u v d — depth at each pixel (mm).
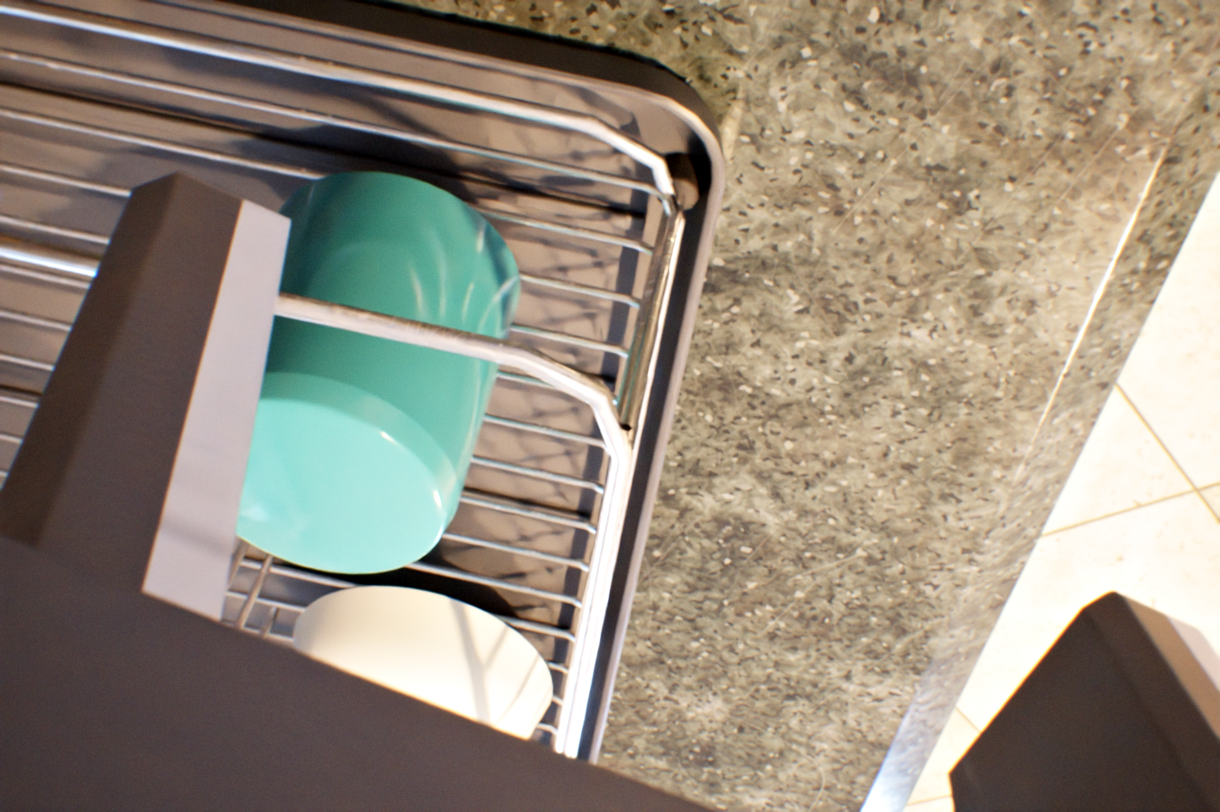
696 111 536
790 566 720
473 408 543
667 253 530
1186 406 1907
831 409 648
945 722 804
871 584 719
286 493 534
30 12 538
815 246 592
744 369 641
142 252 94
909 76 535
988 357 615
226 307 93
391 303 530
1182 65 515
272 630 775
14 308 681
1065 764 119
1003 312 599
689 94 541
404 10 550
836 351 626
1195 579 2113
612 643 746
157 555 69
